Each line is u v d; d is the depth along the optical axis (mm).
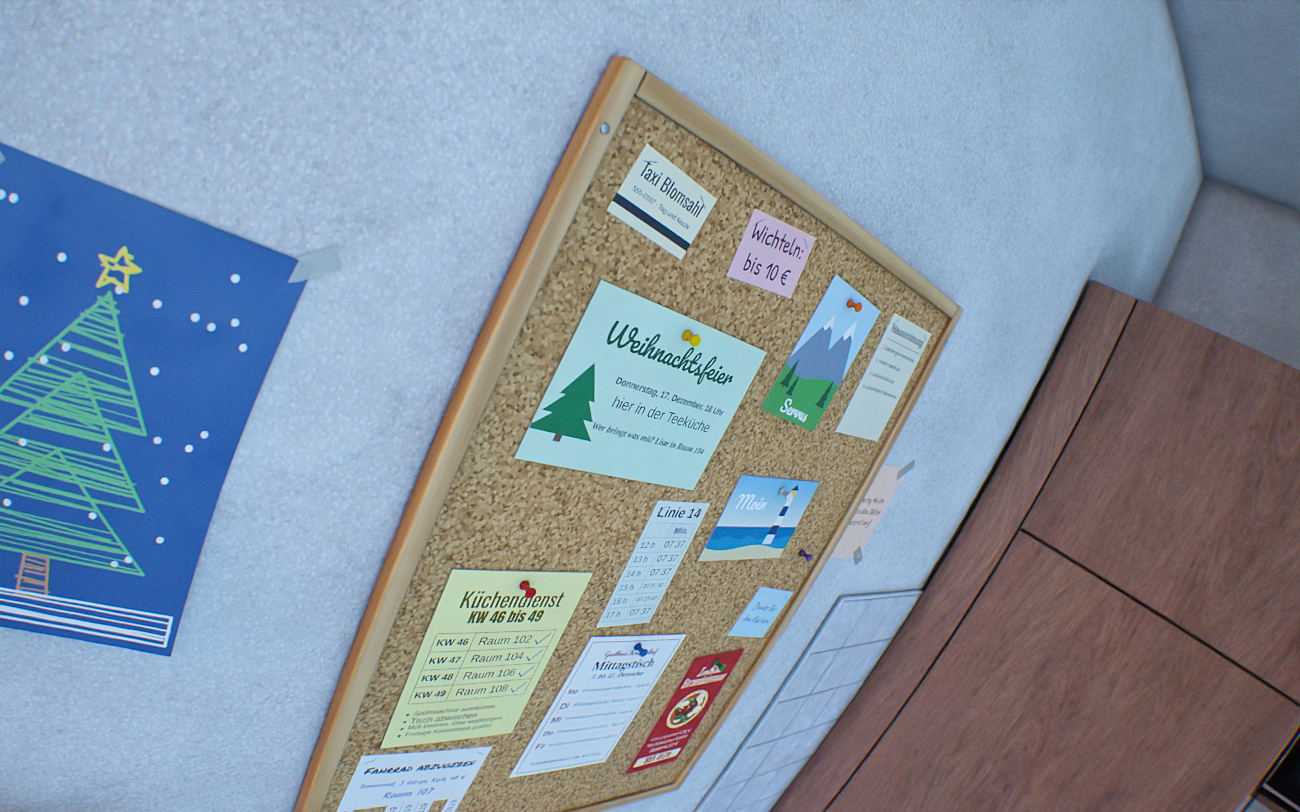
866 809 1209
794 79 561
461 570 556
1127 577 1008
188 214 347
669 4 466
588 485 603
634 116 478
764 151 576
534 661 659
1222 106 1150
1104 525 1055
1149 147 1138
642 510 658
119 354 350
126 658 419
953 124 719
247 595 462
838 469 844
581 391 552
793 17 533
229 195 357
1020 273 966
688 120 498
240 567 451
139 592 403
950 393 975
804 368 711
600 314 532
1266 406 901
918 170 714
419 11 374
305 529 471
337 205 397
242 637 472
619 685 765
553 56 436
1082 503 1089
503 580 589
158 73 307
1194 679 888
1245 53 947
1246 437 916
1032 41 753
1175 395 1013
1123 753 932
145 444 378
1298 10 750
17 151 276
